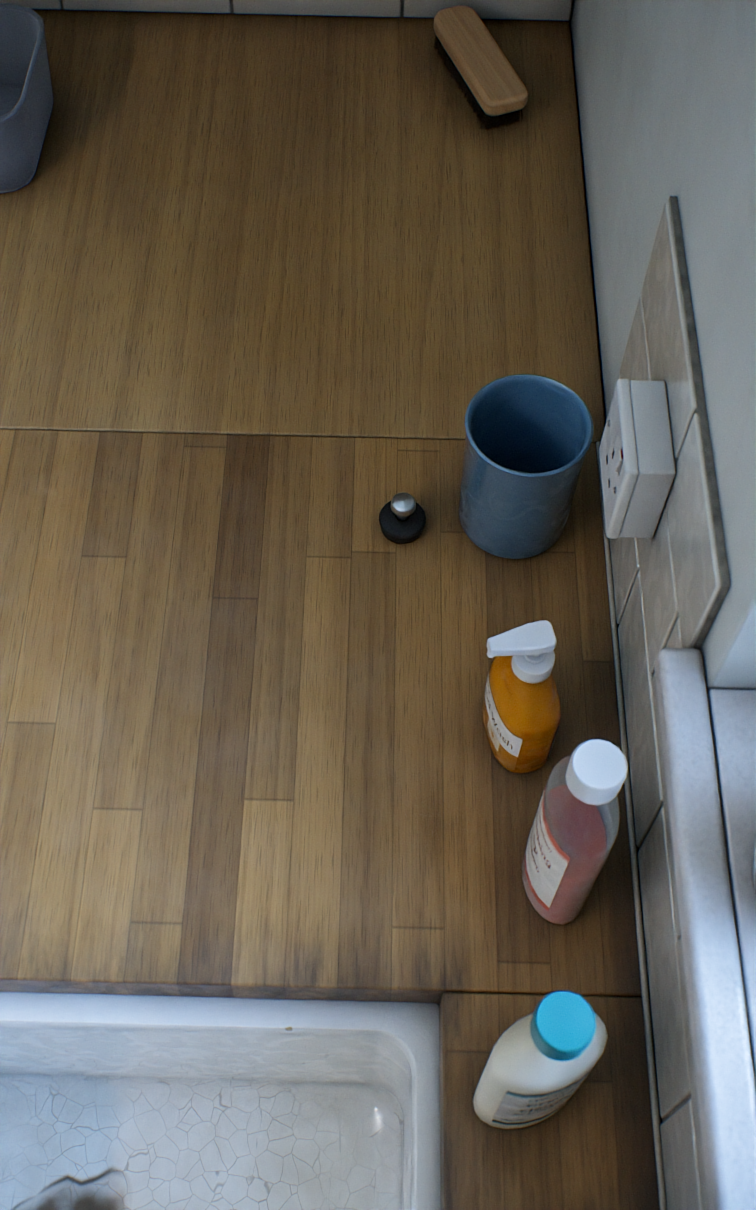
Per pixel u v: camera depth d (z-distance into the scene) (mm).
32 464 1232
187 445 1244
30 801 1064
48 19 1558
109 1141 1181
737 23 838
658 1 1078
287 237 1382
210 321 1322
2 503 1210
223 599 1160
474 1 1539
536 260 1368
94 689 1115
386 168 1435
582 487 1223
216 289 1344
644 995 986
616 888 1031
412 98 1492
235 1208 1154
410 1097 1030
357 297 1340
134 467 1231
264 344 1308
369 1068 1126
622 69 1230
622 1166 929
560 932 1013
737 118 832
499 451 1198
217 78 1507
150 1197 1158
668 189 1024
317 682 1119
